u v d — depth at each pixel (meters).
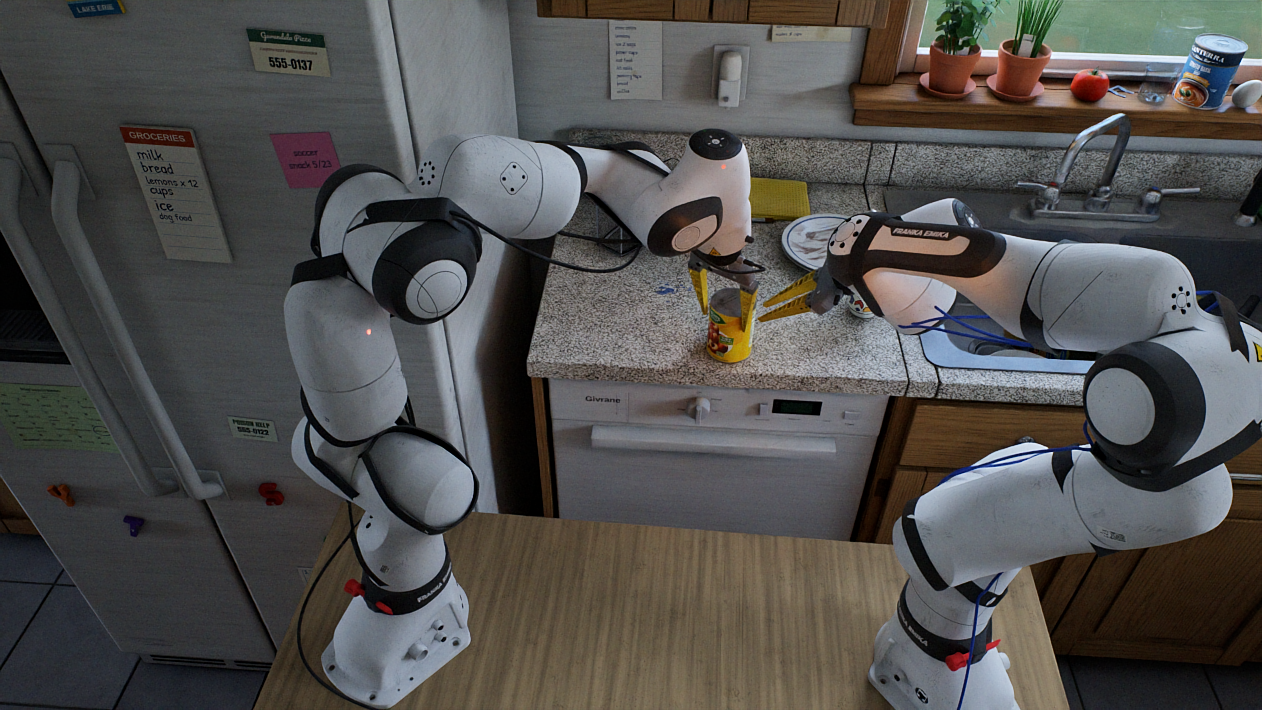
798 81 1.828
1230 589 1.816
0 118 1.128
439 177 0.938
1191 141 1.854
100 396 1.366
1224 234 1.812
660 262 1.737
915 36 1.797
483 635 1.347
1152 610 1.881
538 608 1.381
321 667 1.307
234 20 1.023
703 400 1.591
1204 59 1.689
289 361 1.372
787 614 1.376
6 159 1.158
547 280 1.692
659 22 1.767
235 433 1.487
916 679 1.237
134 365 1.317
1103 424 0.802
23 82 1.093
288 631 1.350
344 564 1.439
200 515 1.646
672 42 1.793
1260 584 1.799
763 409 1.599
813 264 1.697
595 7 1.427
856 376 1.500
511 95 1.797
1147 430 0.770
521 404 2.101
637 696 1.276
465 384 1.527
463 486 1.100
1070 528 0.922
